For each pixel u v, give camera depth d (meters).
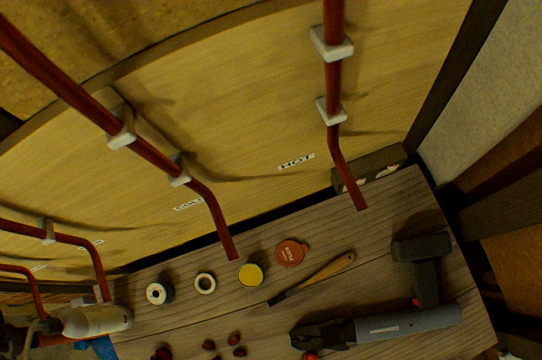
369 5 0.238
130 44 0.205
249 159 0.442
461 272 0.732
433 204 0.786
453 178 0.850
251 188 0.557
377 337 0.647
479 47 0.407
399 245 0.684
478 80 0.479
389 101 0.436
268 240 0.783
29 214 0.305
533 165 0.517
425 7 0.260
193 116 0.295
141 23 0.192
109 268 0.700
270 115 0.354
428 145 0.787
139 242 0.596
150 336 0.718
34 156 0.225
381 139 0.579
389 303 0.723
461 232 0.781
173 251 0.876
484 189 0.731
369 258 0.758
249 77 0.276
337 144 0.435
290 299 0.739
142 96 0.236
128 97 0.229
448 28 0.305
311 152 0.508
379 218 0.784
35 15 0.133
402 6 0.250
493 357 0.964
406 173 0.814
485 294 0.911
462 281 0.725
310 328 0.674
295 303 0.735
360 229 0.779
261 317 0.728
